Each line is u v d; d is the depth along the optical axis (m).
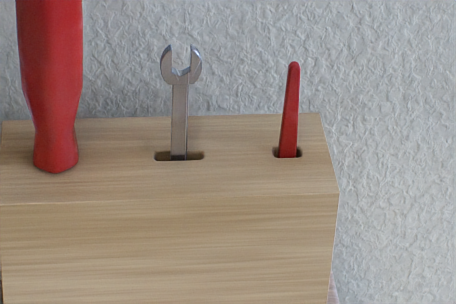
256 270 0.565
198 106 0.638
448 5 0.623
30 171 0.545
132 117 0.581
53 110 0.520
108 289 0.561
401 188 0.686
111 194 0.536
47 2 0.489
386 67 0.639
